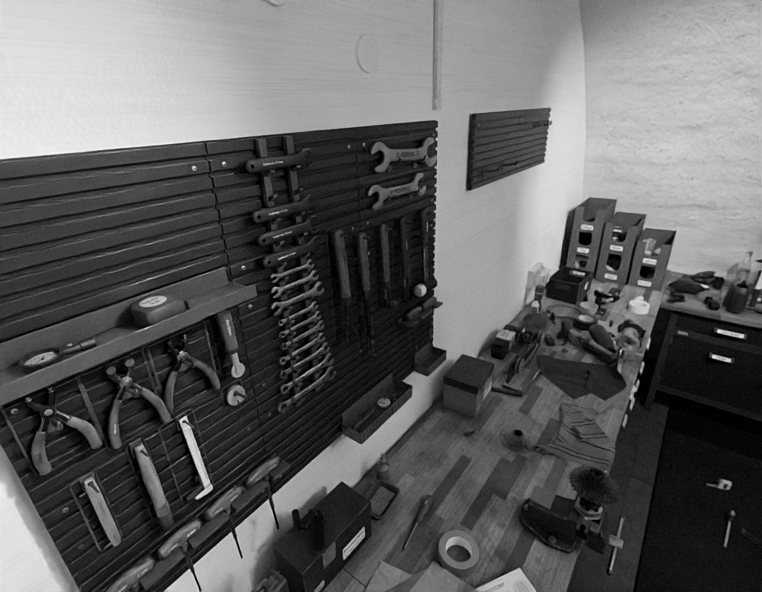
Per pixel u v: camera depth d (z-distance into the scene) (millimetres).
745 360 2523
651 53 2363
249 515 1058
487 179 1760
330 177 1018
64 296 628
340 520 1186
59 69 588
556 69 2215
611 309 2624
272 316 973
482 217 1876
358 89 1068
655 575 1942
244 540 1108
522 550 1236
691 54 2279
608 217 3015
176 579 918
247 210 851
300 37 894
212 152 763
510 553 1229
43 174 577
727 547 2048
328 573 1151
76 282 637
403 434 1730
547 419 1740
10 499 656
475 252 1902
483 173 1700
